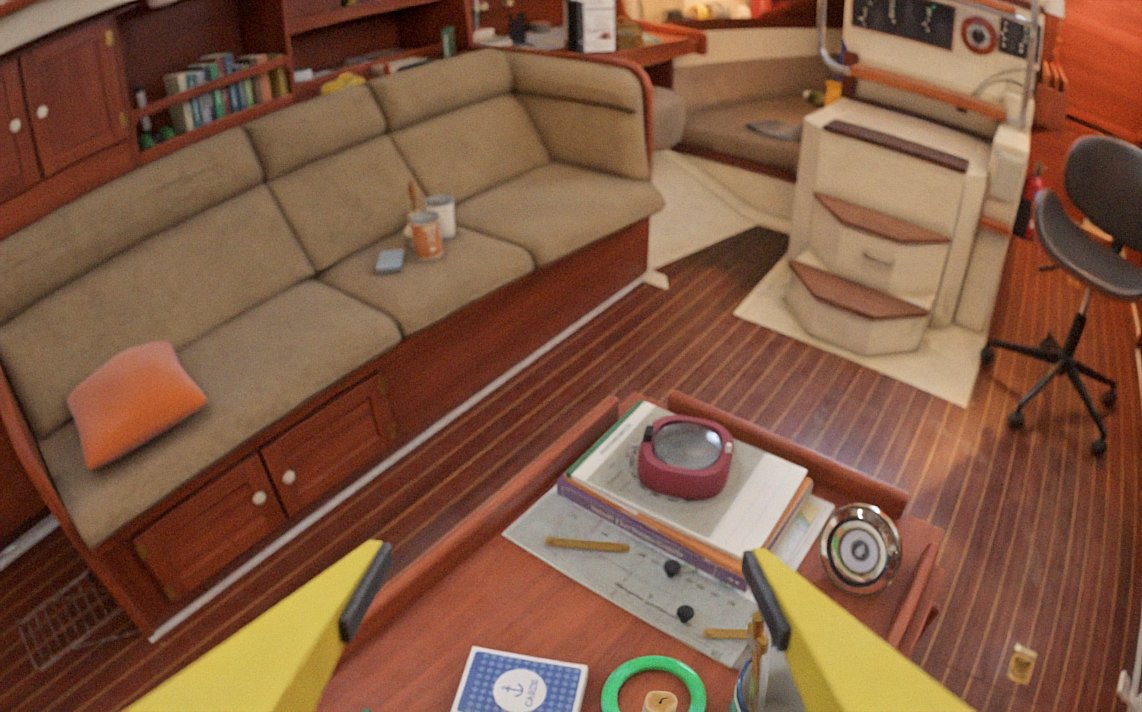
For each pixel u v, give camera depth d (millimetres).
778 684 434
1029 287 2429
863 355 2056
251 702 76
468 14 2404
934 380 1937
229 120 1813
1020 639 1159
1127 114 2509
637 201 2058
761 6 3365
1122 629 1091
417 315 1585
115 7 1327
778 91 3383
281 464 1429
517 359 2051
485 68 2161
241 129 1630
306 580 1418
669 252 2625
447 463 1730
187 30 1819
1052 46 2287
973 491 1547
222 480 1304
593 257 2179
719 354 2080
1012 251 2709
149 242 1447
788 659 104
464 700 451
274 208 1675
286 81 1952
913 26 2155
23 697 1022
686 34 2916
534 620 533
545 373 2027
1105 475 1518
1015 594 1262
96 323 1309
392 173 1908
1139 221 1483
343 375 1450
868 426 1784
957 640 1196
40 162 1332
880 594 527
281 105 1943
